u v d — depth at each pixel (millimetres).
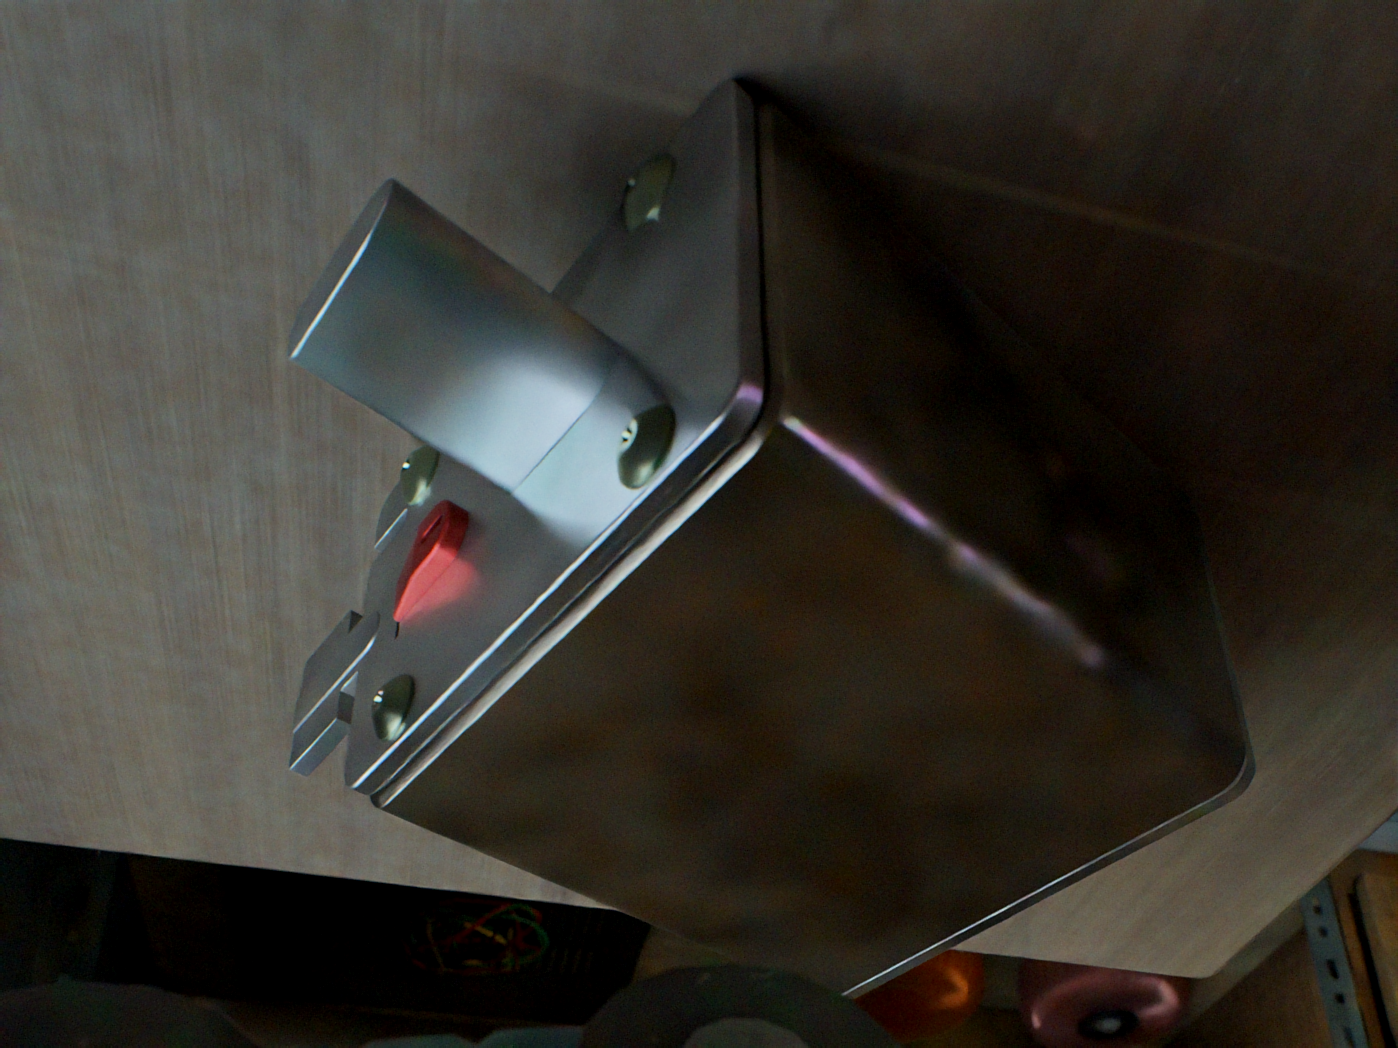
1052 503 91
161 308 96
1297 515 115
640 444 75
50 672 128
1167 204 91
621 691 89
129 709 132
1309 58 83
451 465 101
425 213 75
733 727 92
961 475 83
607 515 78
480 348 81
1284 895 168
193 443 106
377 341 80
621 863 106
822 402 74
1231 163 89
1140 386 103
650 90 84
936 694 90
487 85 83
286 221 91
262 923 1406
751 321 73
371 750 97
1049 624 86
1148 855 159
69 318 96
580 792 98
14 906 1123
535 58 82
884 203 90
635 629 84
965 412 86
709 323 75
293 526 113
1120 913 170
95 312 96
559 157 87
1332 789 149
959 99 85
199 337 98
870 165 88
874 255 85
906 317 85
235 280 94
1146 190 90
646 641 85
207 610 121
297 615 122
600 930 1436
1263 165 89
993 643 86
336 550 115
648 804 99
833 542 78
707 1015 58
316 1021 1642
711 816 101
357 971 1498
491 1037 58
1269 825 154
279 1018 1631
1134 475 104
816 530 77
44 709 132
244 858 155
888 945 118
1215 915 171
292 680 129
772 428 72
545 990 1547
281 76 83
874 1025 59
